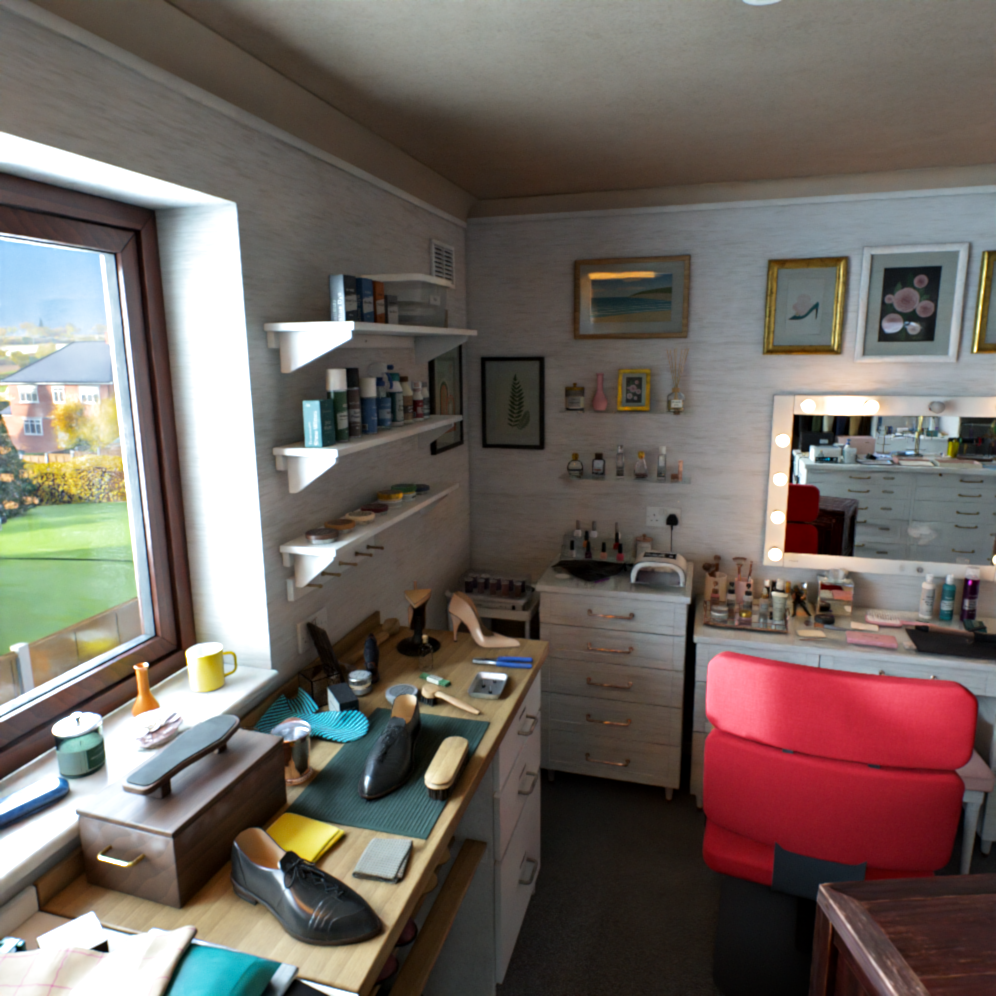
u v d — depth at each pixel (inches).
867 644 99.44
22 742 54.84
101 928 41.85
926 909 49.68
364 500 89.69
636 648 108.09
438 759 59.64
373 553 92.81
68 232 57.31
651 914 91.25
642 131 80.88
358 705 68.94
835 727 67.50
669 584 107.68
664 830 107.07
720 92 68.70
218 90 59.55
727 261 110.78
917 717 65.40
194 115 57.73
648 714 109.41
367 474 90.17
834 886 51.88
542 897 94.26
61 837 47.39
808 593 116.62
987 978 44.23
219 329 66.01
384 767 58.65
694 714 106.54
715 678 72.59
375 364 83.11
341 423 73.20
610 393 119.51
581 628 109.83
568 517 125.53
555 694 113.11
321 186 76.70
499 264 120.66
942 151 90.58
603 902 93.30
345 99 69.56
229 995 36.24
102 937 41.21
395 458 98.11
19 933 44.53
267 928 44.72
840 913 49.42
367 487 90.33
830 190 104.63
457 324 119.70
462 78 64.47
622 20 53.35
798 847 74.02
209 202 62.79
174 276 66.29
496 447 125.95
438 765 58.78
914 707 65.29
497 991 80.54
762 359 111.99
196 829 47.31
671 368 116.05
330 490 81.41
